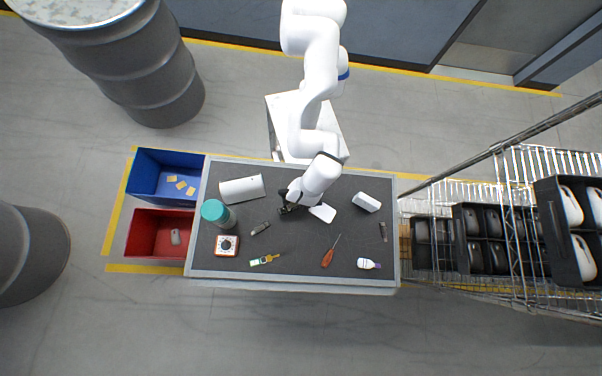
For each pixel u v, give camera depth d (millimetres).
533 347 1792
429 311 1766
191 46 2082
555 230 595
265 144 1938
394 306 1744
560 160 2260
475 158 794
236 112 1977
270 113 1194
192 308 1585
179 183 1765
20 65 1855
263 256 842
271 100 1213
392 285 875
